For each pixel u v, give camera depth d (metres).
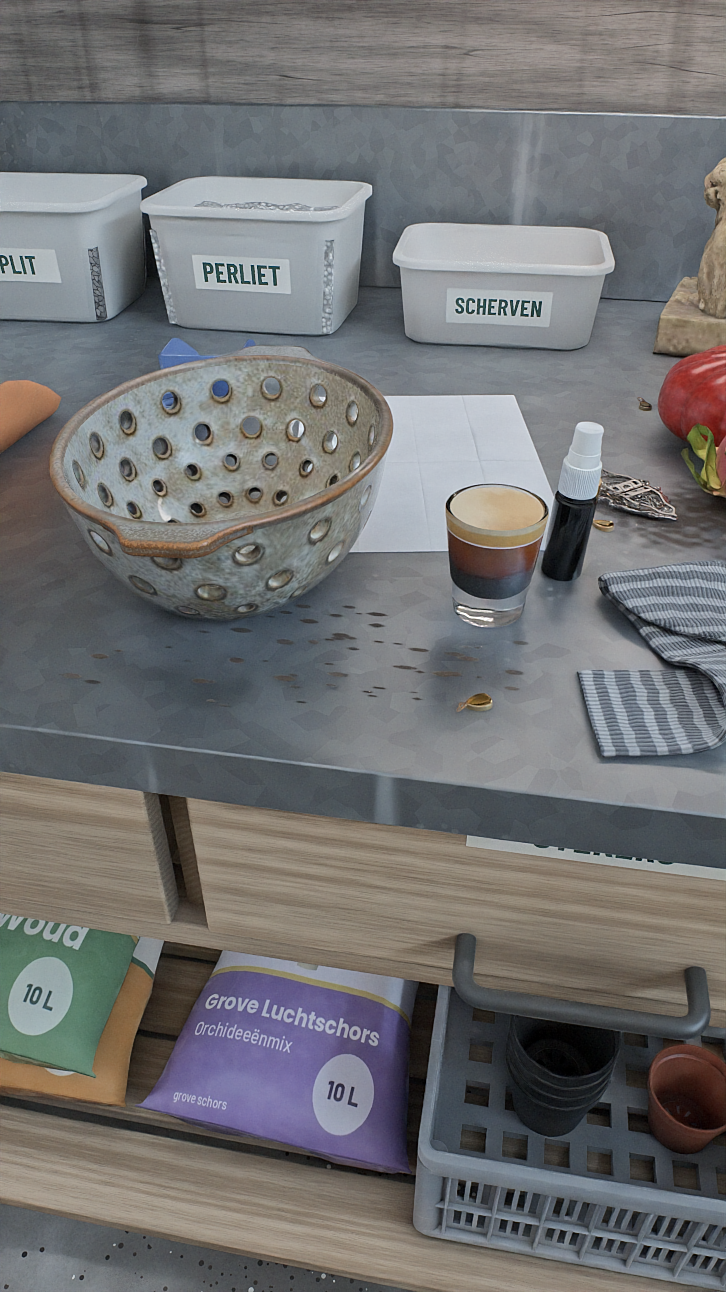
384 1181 0.906
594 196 0.878
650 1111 0.917
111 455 0.503
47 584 0.505
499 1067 0.989
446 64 0.848
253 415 0.557
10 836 0.511
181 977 1.092
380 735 0.406
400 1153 0.884
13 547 0.538
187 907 0.551
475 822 0.394
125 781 0.419
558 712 0.418
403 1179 1.094
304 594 0.496
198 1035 0.950
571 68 0.832
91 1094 0.931
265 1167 0.917
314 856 0.474
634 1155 0.918
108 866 0.511
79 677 0.438
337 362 0.785
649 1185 0.890
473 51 0.838
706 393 0.595
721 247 0.750
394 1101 0.911
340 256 0.803
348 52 0.856
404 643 0.461
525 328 0.796
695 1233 0.762
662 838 0.380
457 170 0.886
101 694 0.429
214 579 0.409
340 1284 1.004
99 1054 0.951
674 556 0.527
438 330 0.809
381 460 0.443
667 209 0.873
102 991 0.919
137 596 0.495
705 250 0.777
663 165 0.852
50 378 0.758
